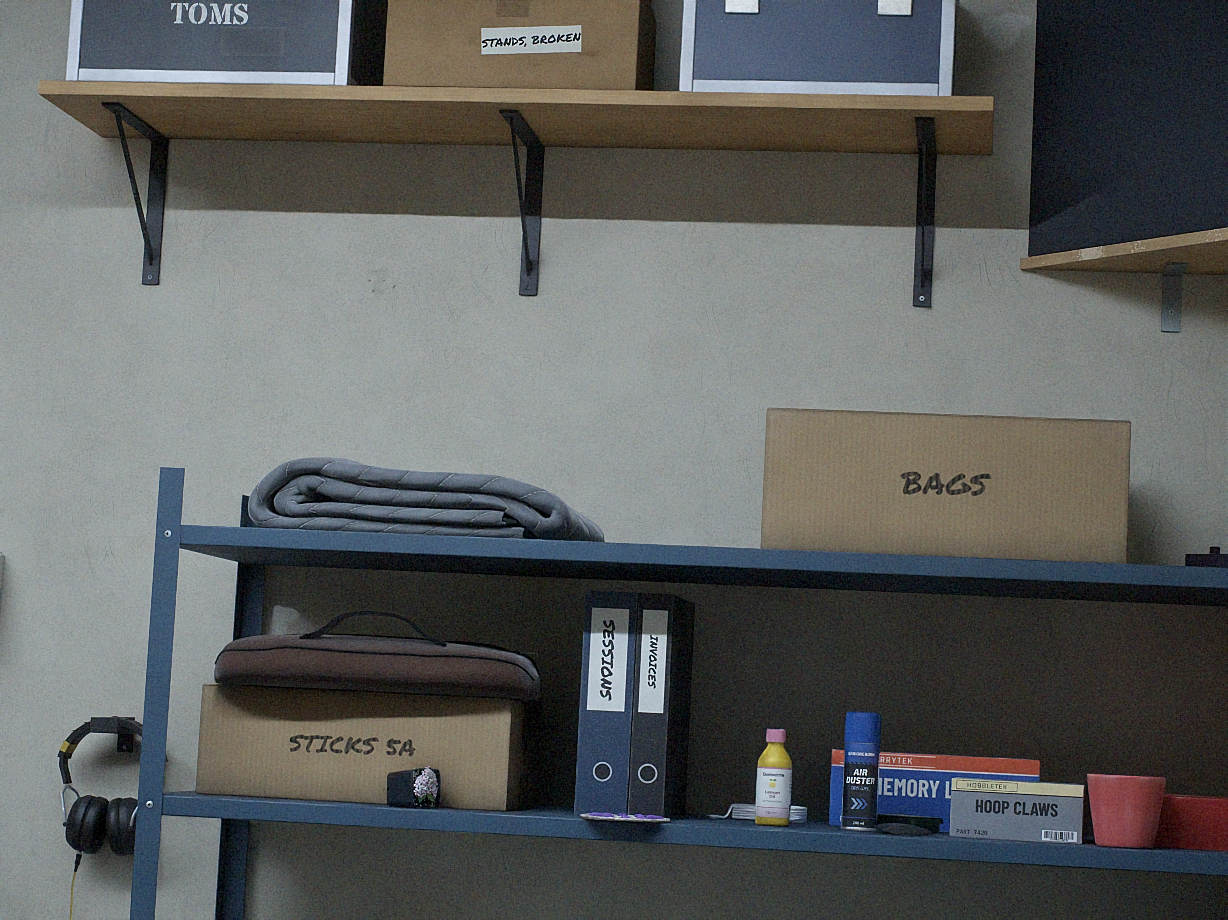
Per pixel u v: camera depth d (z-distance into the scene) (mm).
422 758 3779
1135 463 4055
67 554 4271
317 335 4252
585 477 4169
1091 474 3631
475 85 3957
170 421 4271
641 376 4174
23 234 4338
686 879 4082
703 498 4140
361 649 3759
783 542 3671
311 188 4279
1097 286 4091
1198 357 4059
